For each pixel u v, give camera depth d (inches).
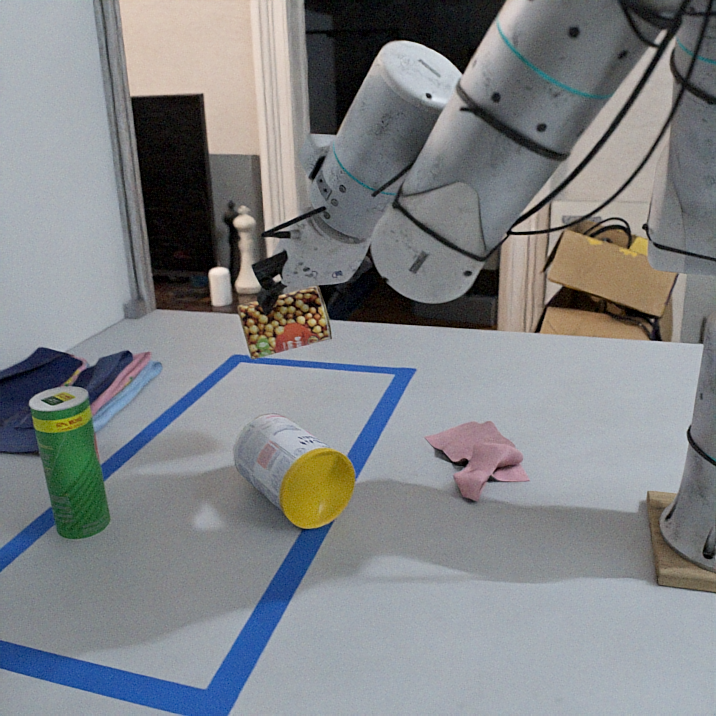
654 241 27.95
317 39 193.35
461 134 22.14
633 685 25.80
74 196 59.50
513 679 26.32
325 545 34.34
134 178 65.27
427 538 34.63
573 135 21.42
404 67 26.59
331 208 30.92
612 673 26.38
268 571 32.62
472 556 33.23
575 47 18.93
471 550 33.65
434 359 56.04
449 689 25.99
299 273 34.43
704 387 30.03
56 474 33.72
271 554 33.79
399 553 33.61
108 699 25.86
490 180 22.45
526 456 41.68
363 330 62.75
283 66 105.43
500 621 29.20
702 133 23.95
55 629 29.30
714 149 24.09
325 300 38.58
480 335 60.79
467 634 28.57
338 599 30.75
